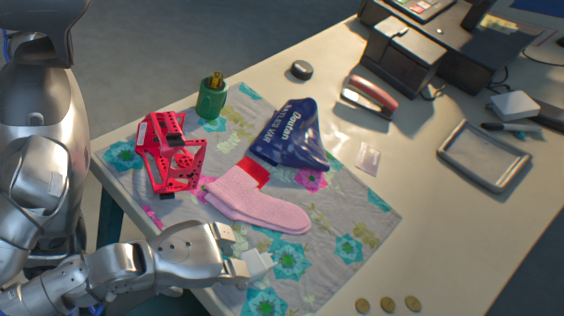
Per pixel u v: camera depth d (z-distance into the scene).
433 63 0.887
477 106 0.938
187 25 2.878
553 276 1.452
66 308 0.501
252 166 0.817
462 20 1.051
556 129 0.865
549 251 1.529
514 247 0.642
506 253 0.634
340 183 0.780
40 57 0.601
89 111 2.275
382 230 0.689
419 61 0.904
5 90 0.615
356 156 0.831
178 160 0.827
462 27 1.058
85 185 1.928
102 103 2.318
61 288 0.499
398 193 0.749
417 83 0.925
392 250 0.656
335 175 0.795
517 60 1.099
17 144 0.586
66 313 0.505
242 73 1.042
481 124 0.875
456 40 1.002
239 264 0.522
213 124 0.912
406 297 0.586
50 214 0.547
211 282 0.495
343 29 1.207
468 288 0.590
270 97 0.976
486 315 1.339
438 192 0.742
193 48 2.682
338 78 1.028
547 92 0.978
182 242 0.519
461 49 0.967
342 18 3.015
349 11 3.104
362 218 0.714
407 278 0.612
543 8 1.364
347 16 3.042
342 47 1.134
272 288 0.631
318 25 2.922
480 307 0.567
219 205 0.751
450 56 0.985
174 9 3.031
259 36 2.793
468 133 0.861
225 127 0.905
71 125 0.612
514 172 0.752
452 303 0.573
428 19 1.066
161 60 2.591
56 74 0.651
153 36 2.778
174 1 3.115
